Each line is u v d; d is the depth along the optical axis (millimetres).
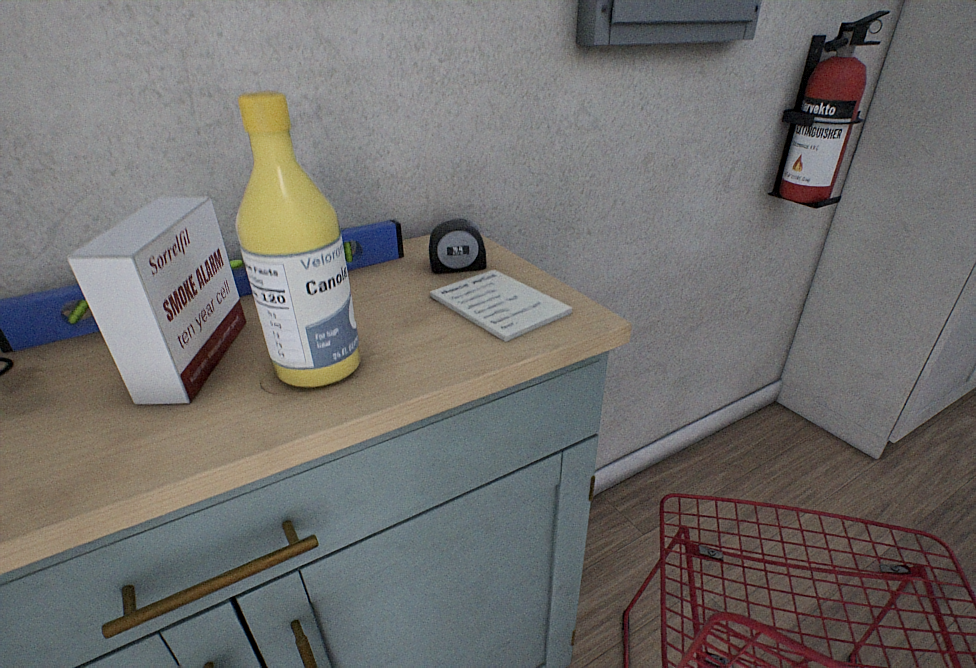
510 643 903
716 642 1184
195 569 492
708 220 1262
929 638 1195
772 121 1223
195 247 525
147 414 498
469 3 760
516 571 807
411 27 734
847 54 1131
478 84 821
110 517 413
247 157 700
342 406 512
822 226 1550
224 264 583
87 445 463
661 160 1095
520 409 630
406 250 821
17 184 592
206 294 544
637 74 968
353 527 574
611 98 962
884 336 1535
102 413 498
